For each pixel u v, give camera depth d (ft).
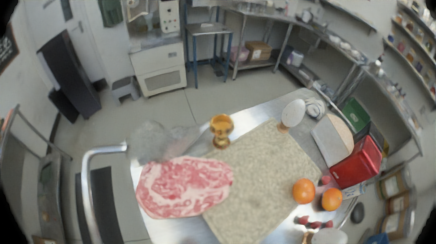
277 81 6.342
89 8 2.230
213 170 0.832
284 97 1.497
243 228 0.664
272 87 5.971
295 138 1.147
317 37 4.172
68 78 2.502
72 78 2.641
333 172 0.889
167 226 0.634
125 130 3.880
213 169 0.836
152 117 4.338
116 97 4.205
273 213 0.728
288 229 0.654
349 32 3.642
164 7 3.006
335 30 4.275
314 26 4.995
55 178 1.660
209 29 3.988
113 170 2.986
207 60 6.526
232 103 5.073
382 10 1.568
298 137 1.157
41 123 2.174
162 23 3.368
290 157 1.009
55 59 1.777
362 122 3.432
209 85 5.617
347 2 2.943
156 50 3.598
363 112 3.857
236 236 0.627
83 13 2.179
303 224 0.623
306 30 4.507
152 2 2.811
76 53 2.770
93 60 3.703
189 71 6.121
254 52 5.673
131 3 2.458
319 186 0.853
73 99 2.986
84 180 0.478
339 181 0.832
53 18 1.329
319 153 1.055
